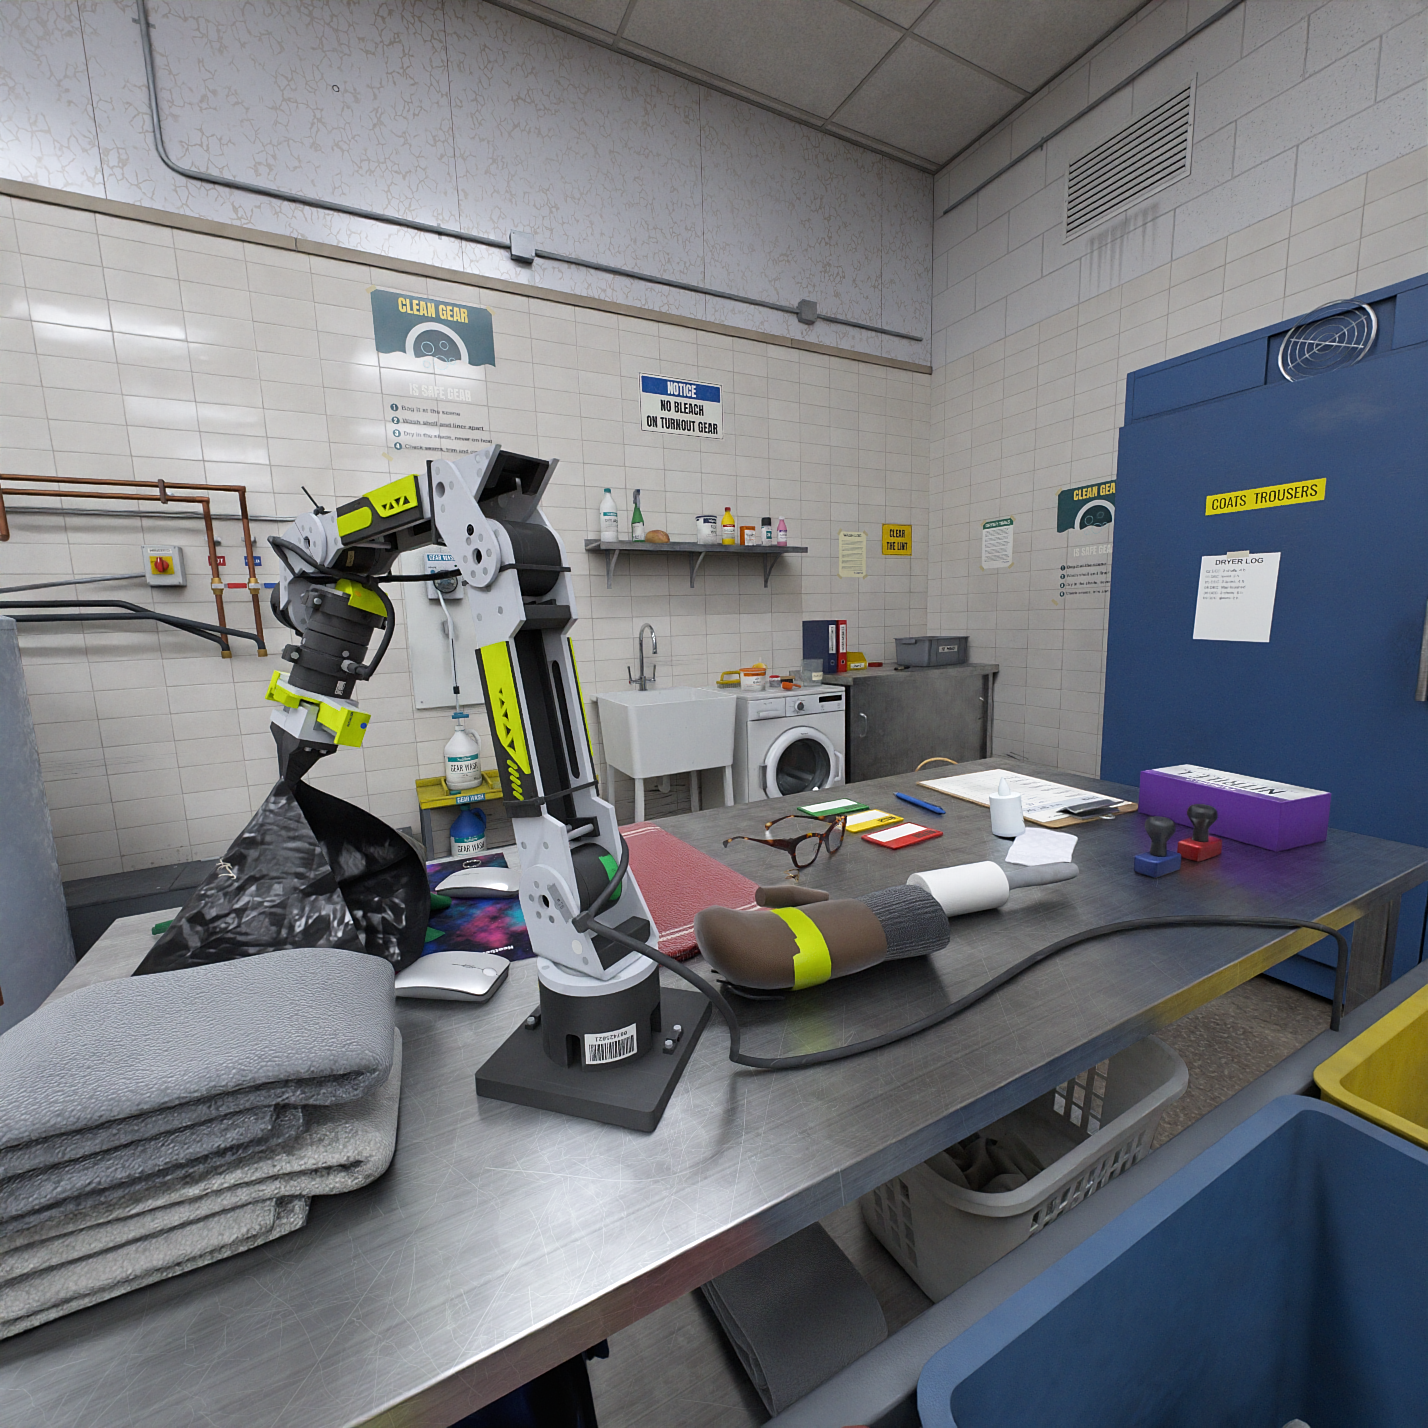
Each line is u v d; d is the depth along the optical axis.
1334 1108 0.567
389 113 2.707
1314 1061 0.642
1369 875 0.803
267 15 2.492
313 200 2.602
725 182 3.419
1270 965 0.662
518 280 3.007
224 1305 0.333
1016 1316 0.408
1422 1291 0.516
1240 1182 0.523
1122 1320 0.454
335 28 2.593
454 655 2.903
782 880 0.842
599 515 3.305
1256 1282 0.552
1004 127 3.602
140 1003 0.417
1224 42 2.697
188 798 2.648
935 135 3.710
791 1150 0.418
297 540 0.613
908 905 0.626
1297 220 2.545
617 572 3.382
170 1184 0.350
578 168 3.074
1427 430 1.660
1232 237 2.734
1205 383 2.109
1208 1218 0.502
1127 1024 0.546
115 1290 0.336
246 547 2.586
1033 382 3.586
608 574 3.356
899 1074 0.484
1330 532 1.844
